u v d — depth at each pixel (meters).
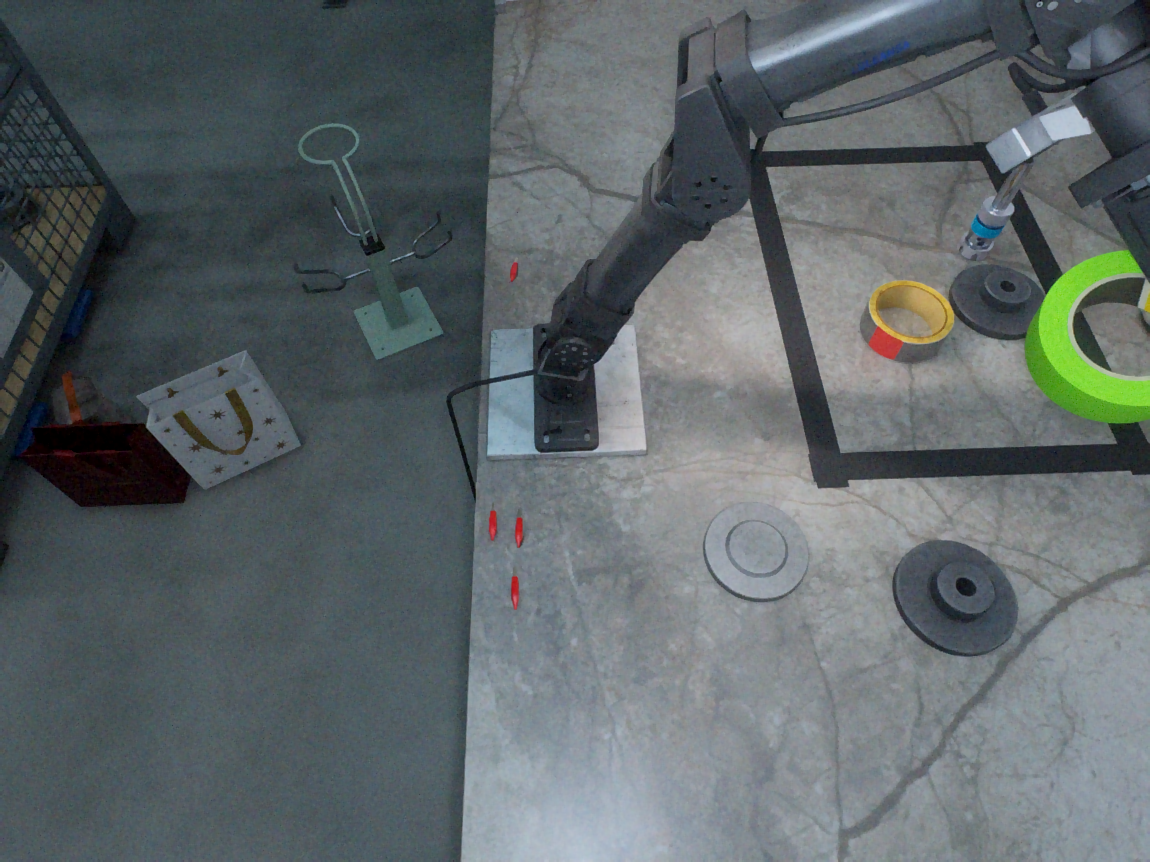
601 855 0.673
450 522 1.793
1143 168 0.480
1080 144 1.175
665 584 0.806
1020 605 0.789
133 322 2.131
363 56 2.797
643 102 1.244
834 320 0.995
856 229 1.083
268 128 2.581
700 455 0.889
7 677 1.613
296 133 2.565
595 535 0.836
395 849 1.434
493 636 0.778
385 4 2.981
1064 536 0.829
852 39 0.498
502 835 0.682
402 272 2.221
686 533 0.836
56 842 1.447
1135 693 0.741
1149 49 0.470
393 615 1.675
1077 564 0.812
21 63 1.872
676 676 0.755
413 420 1.946
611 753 0.718
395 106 2.637
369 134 2.558
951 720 0.730
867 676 0.753
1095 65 0.493
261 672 1.612
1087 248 1.058
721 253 1.061
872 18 0.487
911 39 0.494
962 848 0.673
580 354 0.805
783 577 0.795
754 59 0.520
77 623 1.674
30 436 1.861
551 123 1.217
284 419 1.810
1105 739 0.719
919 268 1.042
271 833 1.451
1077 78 0.484
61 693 1.594
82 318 2.074
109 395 1.999
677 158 0.573
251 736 1.544
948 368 0.951
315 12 2.957
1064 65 0.487
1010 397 0.927
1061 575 0.806
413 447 1.904
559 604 0.795
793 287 1.026
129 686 1.600
